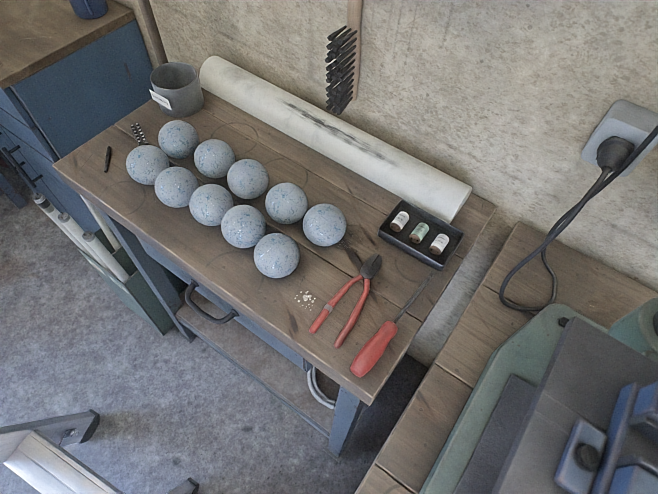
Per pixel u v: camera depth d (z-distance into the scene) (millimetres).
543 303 713
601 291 730
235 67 940
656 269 717
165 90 860
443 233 779
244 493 1310
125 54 1144
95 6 1047
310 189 826
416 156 866
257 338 1343
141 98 1258
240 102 928
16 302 1615
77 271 1695
